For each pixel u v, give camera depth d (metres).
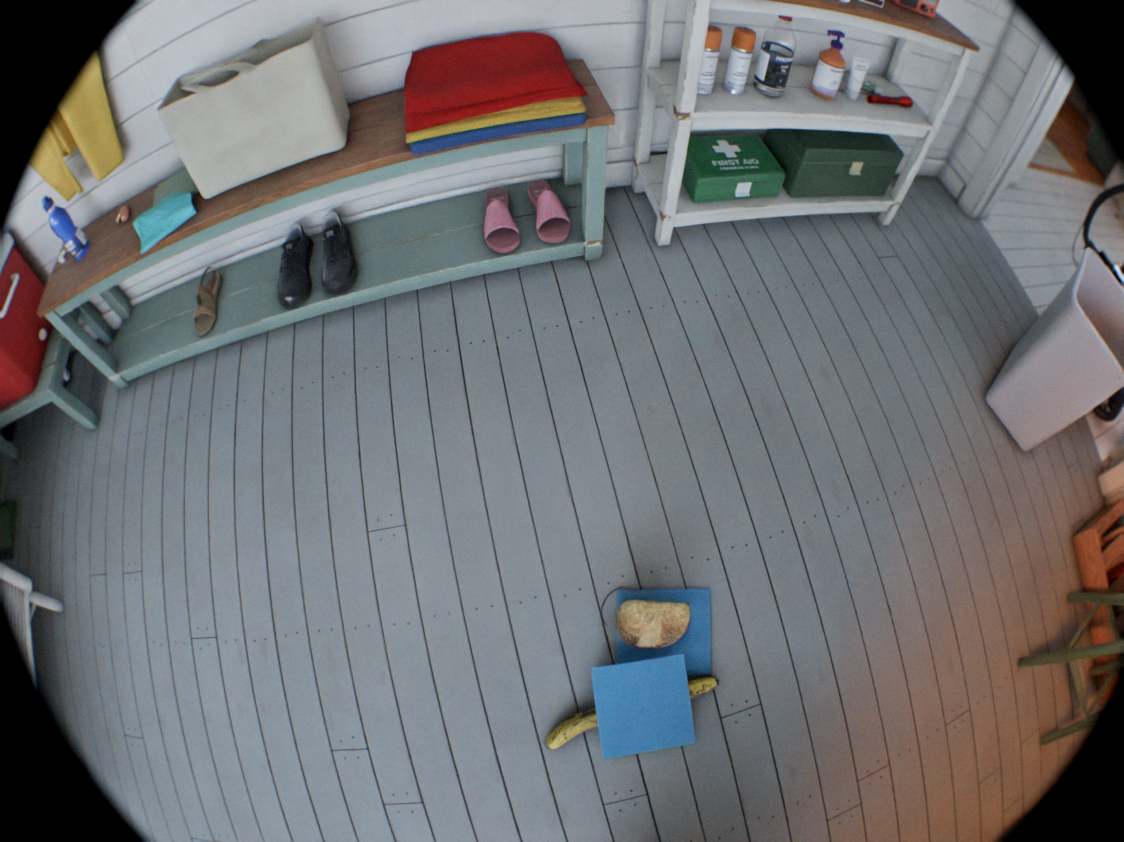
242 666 0.986
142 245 0.890
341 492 1.169
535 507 1.162
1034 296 1.461
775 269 1.436
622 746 0.917
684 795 0.900
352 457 1.205
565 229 1.358
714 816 0.875
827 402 1.266
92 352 1.098
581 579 1.099
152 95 0.798
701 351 1.321
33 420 1.239
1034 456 1.197
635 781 0.918
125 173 0.941
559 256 1.405
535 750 0.947
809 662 1.012
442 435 1.229
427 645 1.037
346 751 0.925
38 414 1.250
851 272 1.444
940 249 1.514
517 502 1.166
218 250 1.333
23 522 1.073
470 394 1.272
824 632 1.041
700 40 0.878
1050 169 1.909
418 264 1.342
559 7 0.992
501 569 1.106
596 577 1.100
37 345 0.982
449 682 1.004
